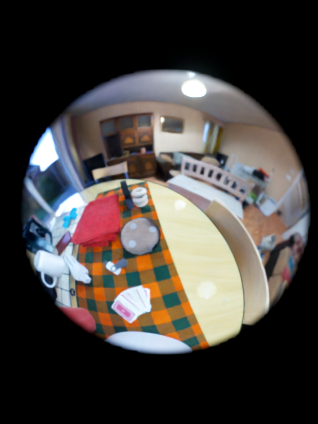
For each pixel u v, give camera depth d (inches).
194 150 88.45
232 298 3.39
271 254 20.14
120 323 1.97
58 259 3.61
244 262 6.84
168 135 67.21
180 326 2.24
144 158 67.22
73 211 9.74
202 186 39.78
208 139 73.34
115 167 30.24
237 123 39.22
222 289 4.40
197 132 68.20
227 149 76.24
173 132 64.61
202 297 4.25
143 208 11.12
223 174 32.15
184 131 65.90
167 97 26.68
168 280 5.46
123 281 5.05
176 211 11.41
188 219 10.45
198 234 8.92
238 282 4.41
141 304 3.66
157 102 33.81
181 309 3.51
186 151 87.80
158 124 54.77
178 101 32.33
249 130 32.50
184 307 3.62
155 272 5.95
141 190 10.96
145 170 77.07
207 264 6.48
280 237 27.75
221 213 10.75
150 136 55.24
